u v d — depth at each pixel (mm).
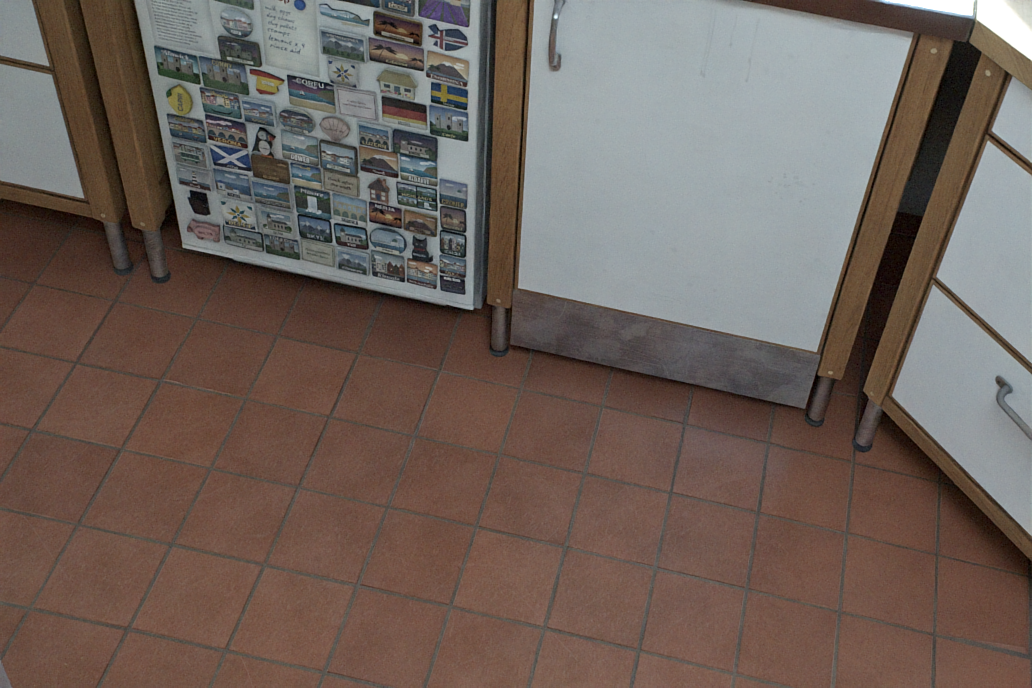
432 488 2386
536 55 2088
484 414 2504
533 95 2143
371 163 2345
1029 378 2074
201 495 2339
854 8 1902
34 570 2222
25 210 2747
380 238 2462
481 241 2498
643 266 2353
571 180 2250
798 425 2551
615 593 2279
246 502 2336
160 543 2274
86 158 2439
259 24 2190
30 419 2415
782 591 2310
